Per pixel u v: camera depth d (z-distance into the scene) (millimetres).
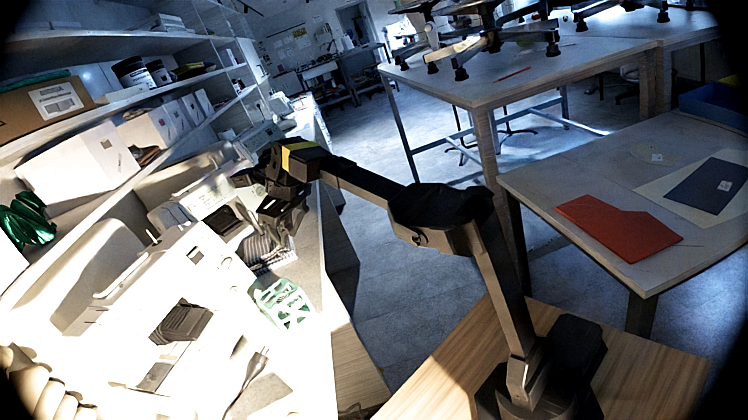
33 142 641
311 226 1225
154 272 684
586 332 598
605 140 1072
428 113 4514
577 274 1538
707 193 703
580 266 1571
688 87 2760
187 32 1942
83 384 720
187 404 642
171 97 2046
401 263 2037
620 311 1297
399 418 633
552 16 2134
